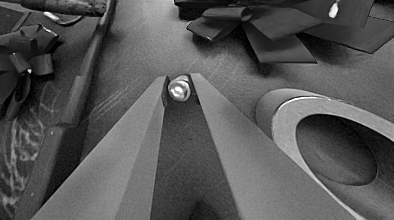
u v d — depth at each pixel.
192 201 0.062
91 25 0.157
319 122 0.064
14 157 0.098
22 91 0.131
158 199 0.065
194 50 0.102
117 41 0.131
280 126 0.055
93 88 0.110
